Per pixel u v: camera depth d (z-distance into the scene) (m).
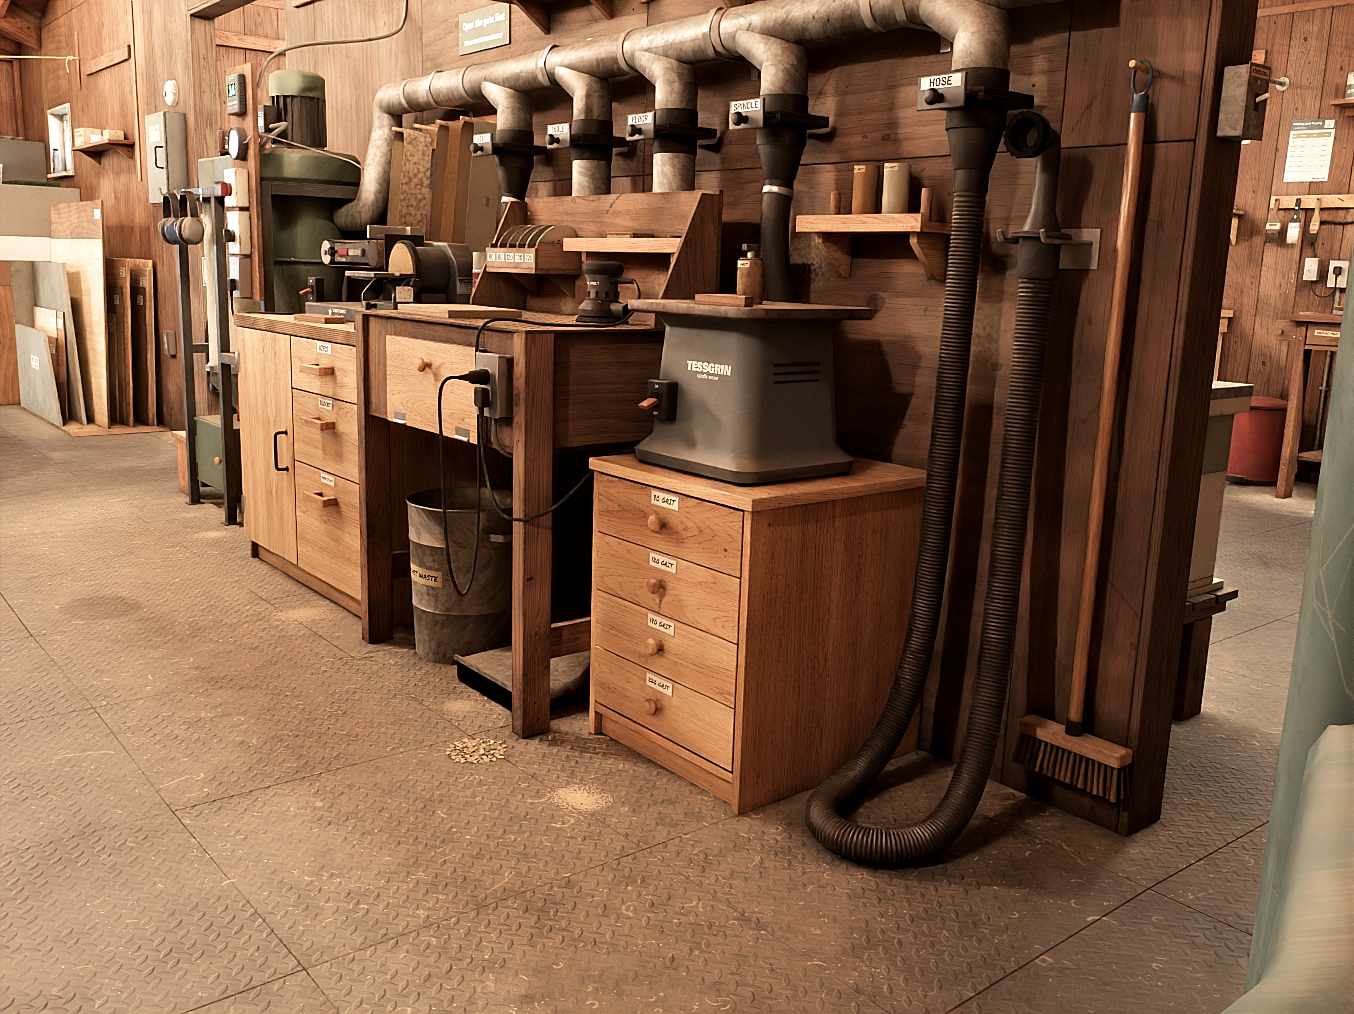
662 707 2.305
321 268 4.015
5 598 3.342
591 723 2.513
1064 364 2.122
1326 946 0.123
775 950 1.736
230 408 4.257
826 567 2.196
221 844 1.996
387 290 3.315
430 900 1.842
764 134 2.447
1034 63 2.110
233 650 2.966
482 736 2.480
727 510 2.094
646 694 2.342
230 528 4.269
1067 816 2.196
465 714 2.597
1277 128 5.915
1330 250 5.777
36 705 2.573
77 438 6.161
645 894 1.879
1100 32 2.006
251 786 2.215
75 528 4.196
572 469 3.408
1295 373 5.399
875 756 2.244
